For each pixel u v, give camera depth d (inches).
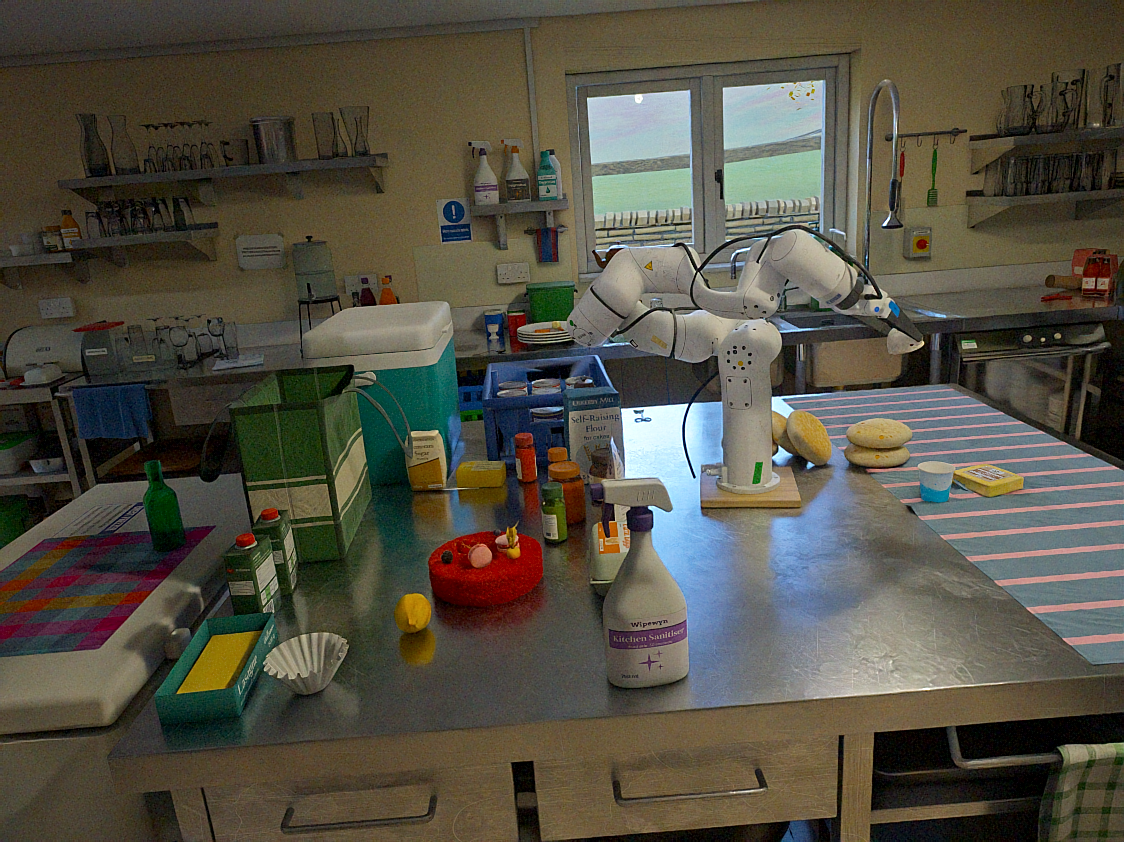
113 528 70.88
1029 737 46.01
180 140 138.84
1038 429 72.23
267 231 143.43
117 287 145.33
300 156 140.13
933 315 131.04
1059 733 45.97
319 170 140.86
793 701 37.89
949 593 46.14
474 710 38.92
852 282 51.75
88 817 48.30
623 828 40.55
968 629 42.48
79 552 66.16
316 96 137.55
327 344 67.18
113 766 37.75
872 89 139.89
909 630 42.80
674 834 52.57
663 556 53.35
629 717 37.85
